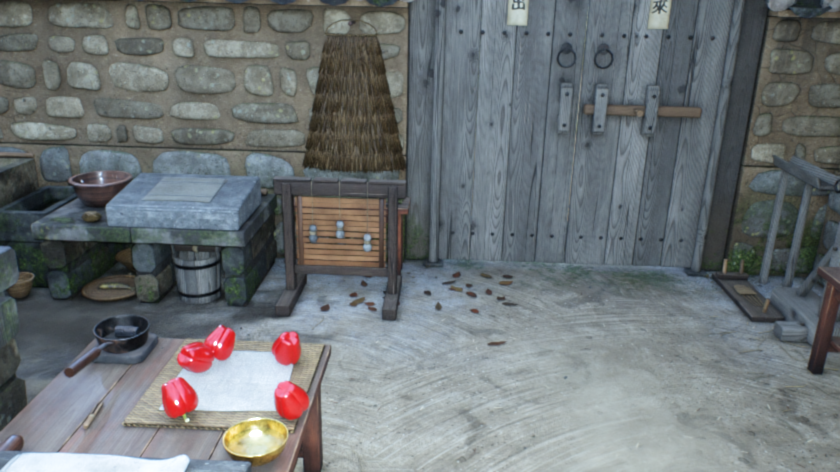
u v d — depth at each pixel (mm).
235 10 3576
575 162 3753
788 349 3107
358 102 3573
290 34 3605
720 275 3765
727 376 2875
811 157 3707
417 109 3725
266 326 3204
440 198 3851
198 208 3215
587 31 3529
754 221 3810
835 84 3573
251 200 3424
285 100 3720
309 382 1953
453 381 2791
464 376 2829
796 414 2624
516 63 3594
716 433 2499
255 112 3732
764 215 3796
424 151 3800
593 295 3613
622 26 3512
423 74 3663
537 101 3654
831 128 3638
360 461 2307
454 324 3265
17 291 3381
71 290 3399
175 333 3120
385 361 2928
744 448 2420
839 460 2369
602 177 3775
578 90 3625
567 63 3582
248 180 3510
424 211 3914
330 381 2770
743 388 2790
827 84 3573
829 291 2793
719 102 3606
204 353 1942
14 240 3454
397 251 3405
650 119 3592
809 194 3368
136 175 3869
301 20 3565
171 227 3242
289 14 3557
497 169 3783
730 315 3424
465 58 3595
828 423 2574
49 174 3880
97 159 3836
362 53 3495
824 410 2654
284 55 3642
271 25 3583
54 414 1799
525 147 3738
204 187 3416
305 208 3333
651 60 3561
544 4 3493
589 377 2843
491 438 2442
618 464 2323
